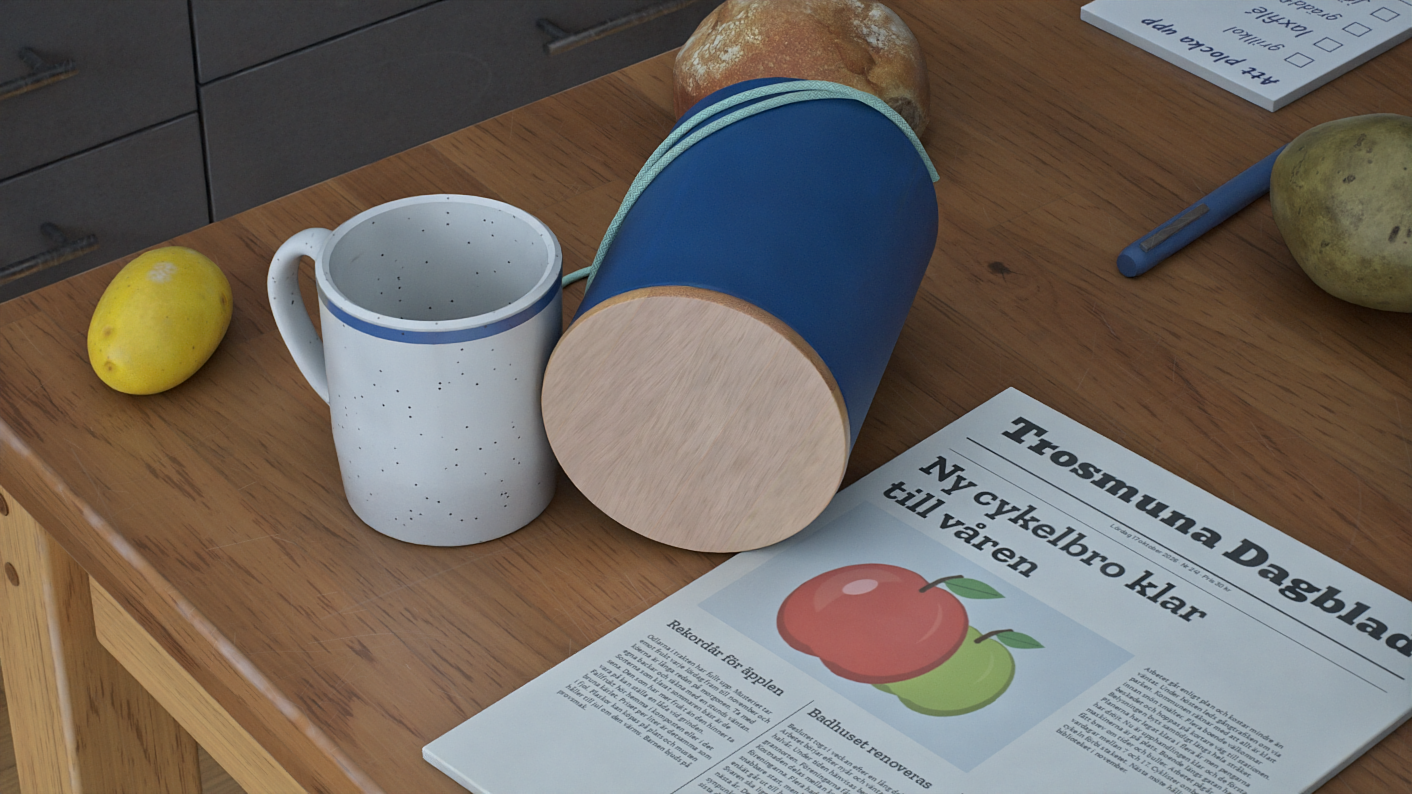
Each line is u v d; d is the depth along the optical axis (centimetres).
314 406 133.2
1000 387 133.9
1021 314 137.7
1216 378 134.3
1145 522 126.5
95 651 141.2
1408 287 133.8
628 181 145.5
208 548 126.5
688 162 128.1
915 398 133.4
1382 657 120.6
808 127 128.9
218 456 130.8
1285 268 140.2
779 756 116.8
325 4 277.7
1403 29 153.7
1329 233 134.5
